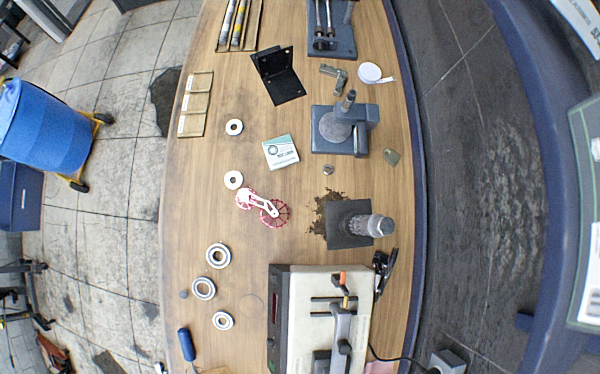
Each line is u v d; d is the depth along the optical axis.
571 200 0.074
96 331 1.297
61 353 1.121
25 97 0.743
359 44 0.674
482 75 0.328
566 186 0.075
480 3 0.271
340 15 0.671
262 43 0.671
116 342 1.293
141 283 1.390
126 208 1.475
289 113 0.631
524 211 0.243
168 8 1.788
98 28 1.791
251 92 0.642
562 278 0.066
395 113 0.635
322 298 0.451
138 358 1.279
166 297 0.549
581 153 0.072
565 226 0.073
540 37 0.097
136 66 1.670
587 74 0.094
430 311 0.471
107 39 1.748
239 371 0.515
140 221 1.462
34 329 1.211
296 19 0.690
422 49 0.540
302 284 0.466
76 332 1.276
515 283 0.235
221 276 0.562
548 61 0.092
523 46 0.095
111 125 1.580
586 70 0.093
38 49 1.825
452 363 0.298
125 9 1.771
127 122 1.582
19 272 1.137
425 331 0.468
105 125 1.581
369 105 0.493
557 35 0.104
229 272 0.564
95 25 1.806
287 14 0.694
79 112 1.468
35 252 1.383
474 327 0.303
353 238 0.565
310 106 0.635
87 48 1.743
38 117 0.874
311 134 0.597
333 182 0.602
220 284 0.558
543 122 0.092
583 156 0.070
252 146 0.616
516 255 0.247
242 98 0.638
